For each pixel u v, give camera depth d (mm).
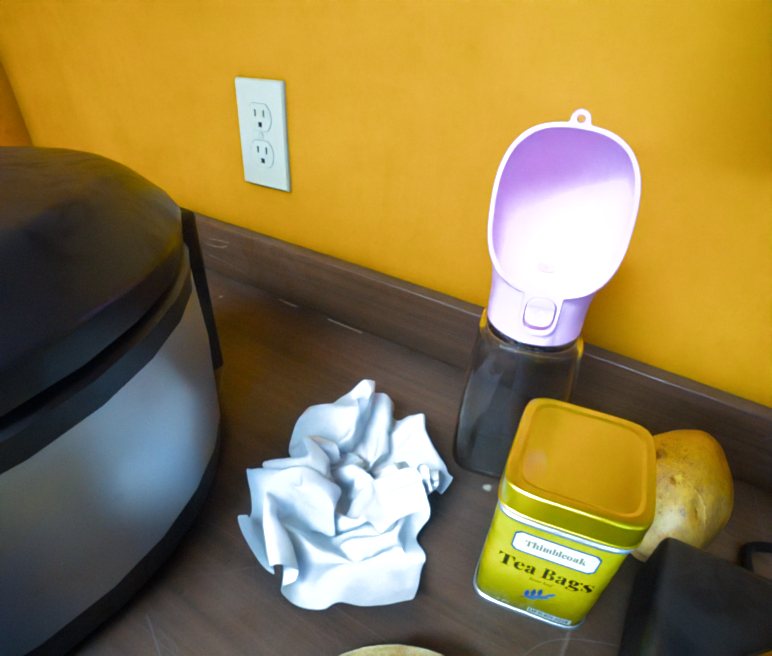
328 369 469
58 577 206
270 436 392
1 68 711
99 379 199
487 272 430
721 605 223
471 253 430
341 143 445
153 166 619
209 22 454
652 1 271
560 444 248
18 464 174
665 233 334
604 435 255
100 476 211
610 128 320
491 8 320
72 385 190
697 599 225
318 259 512
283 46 424
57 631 219
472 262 434
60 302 180
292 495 305
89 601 228
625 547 214
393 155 422
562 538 228
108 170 254
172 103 540
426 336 481
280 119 461
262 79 453
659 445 314
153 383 238
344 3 374
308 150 469
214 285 593
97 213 213
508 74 338
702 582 233
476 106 362
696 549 250
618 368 386
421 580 296
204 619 265
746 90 268
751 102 269
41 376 174
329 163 463
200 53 480
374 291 489
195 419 287
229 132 514
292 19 406
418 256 462
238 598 278
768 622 217
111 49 553
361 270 496
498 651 261
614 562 225
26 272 173
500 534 248
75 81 625
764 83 262
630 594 291
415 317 477
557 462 238
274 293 577
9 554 182
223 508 331
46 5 579
